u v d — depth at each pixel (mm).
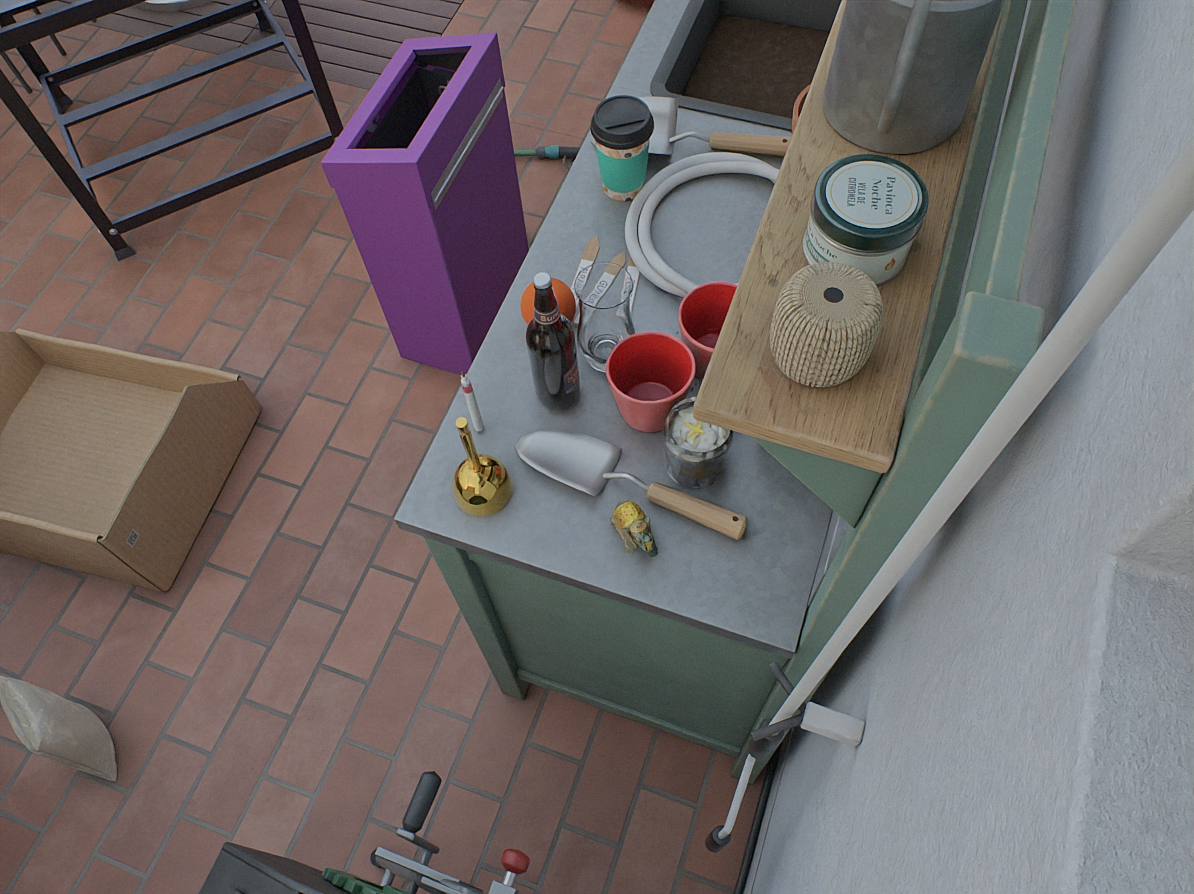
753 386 696
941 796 584
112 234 2470
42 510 2169
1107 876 370
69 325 2439
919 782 649
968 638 634
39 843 1827
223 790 1857
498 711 1904
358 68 2868
